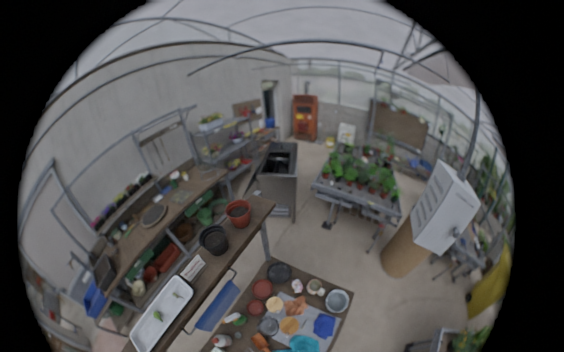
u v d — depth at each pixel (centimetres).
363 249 194.3
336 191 169.0
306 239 217.6
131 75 74.6
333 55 225.6
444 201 23.4
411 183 291.7
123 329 126.5
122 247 125.7
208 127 191.5
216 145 215.3
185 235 210.1
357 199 158.8
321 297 90.9
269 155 222.6
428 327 90.6
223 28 117.8
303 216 247.2
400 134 290.5
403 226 132.3
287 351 68.8
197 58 133.0
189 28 78.8
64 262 66.0
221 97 218.4
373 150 231.7
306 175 326.3
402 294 137.9
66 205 67.1
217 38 130.1
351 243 203.8
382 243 195.2
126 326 131.3
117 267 108.0
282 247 212.9
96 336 97.3
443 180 23.8
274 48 237.8
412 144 281.6
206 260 47.4
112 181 126.8
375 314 132.7
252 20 102.8
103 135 90.2
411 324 106.4
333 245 205.7
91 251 106.0
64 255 67.0
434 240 31.8
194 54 123.7
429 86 116.1
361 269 175.4
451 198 21.0
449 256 117.5
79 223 90.3
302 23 104.5
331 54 222.7
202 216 221.6
